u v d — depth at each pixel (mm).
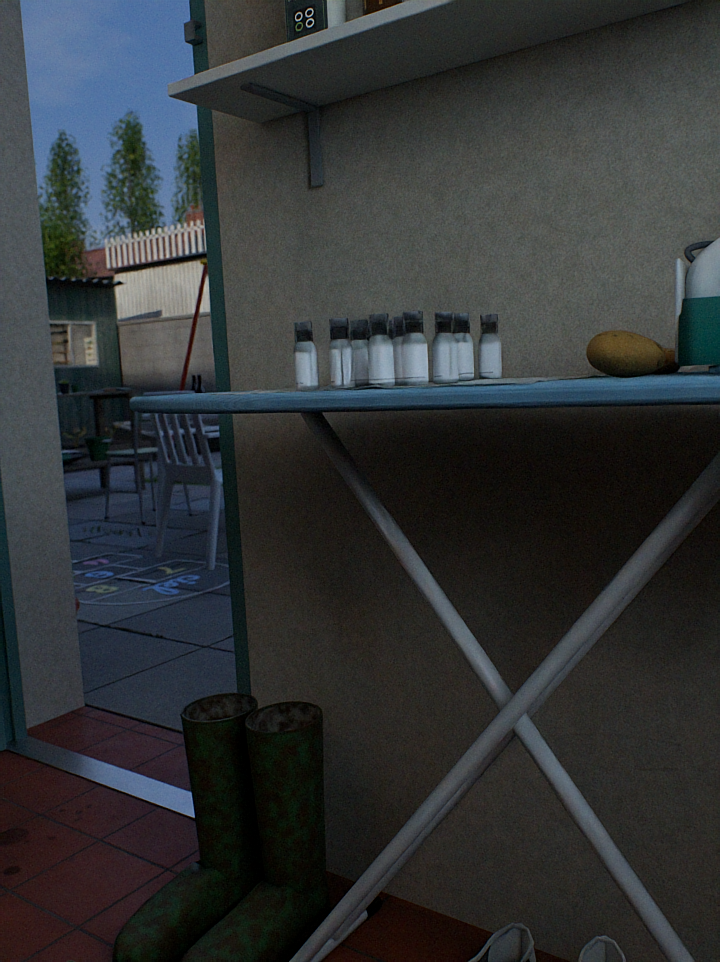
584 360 1185
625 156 1119
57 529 2390
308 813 1370
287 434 1513
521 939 1264
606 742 1238
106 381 12814
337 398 926
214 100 1325
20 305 2279
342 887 1538
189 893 1385
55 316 12084
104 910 1505
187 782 1972
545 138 1178
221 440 1611
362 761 1508
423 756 1430
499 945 1267
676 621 1157
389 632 1438
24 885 1594
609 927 1272
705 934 1189
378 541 1427
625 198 1126
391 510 1404
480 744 1028
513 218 1219
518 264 1223
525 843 1337
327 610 1511
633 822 1229
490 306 1257
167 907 1365
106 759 2116
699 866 1181
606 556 1202
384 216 1342
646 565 893
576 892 1296
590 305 1171
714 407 1095
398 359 1040
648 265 1120
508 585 1297
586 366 1185
